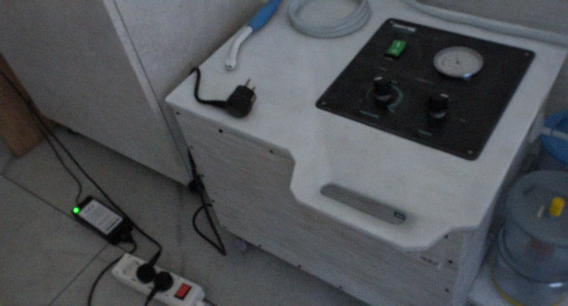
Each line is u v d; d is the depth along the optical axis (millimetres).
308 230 908
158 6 953
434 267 759
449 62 822
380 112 776
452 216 643
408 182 687
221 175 955
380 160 718
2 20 1148
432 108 741
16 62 1280
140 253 1208
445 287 780
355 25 931
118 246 1232
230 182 954
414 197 670
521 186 790
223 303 1095
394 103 784
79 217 1259
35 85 1316
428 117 755
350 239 844
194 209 1271
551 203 732
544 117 1057
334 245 891
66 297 1158
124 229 1227
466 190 666
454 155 704
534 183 759
